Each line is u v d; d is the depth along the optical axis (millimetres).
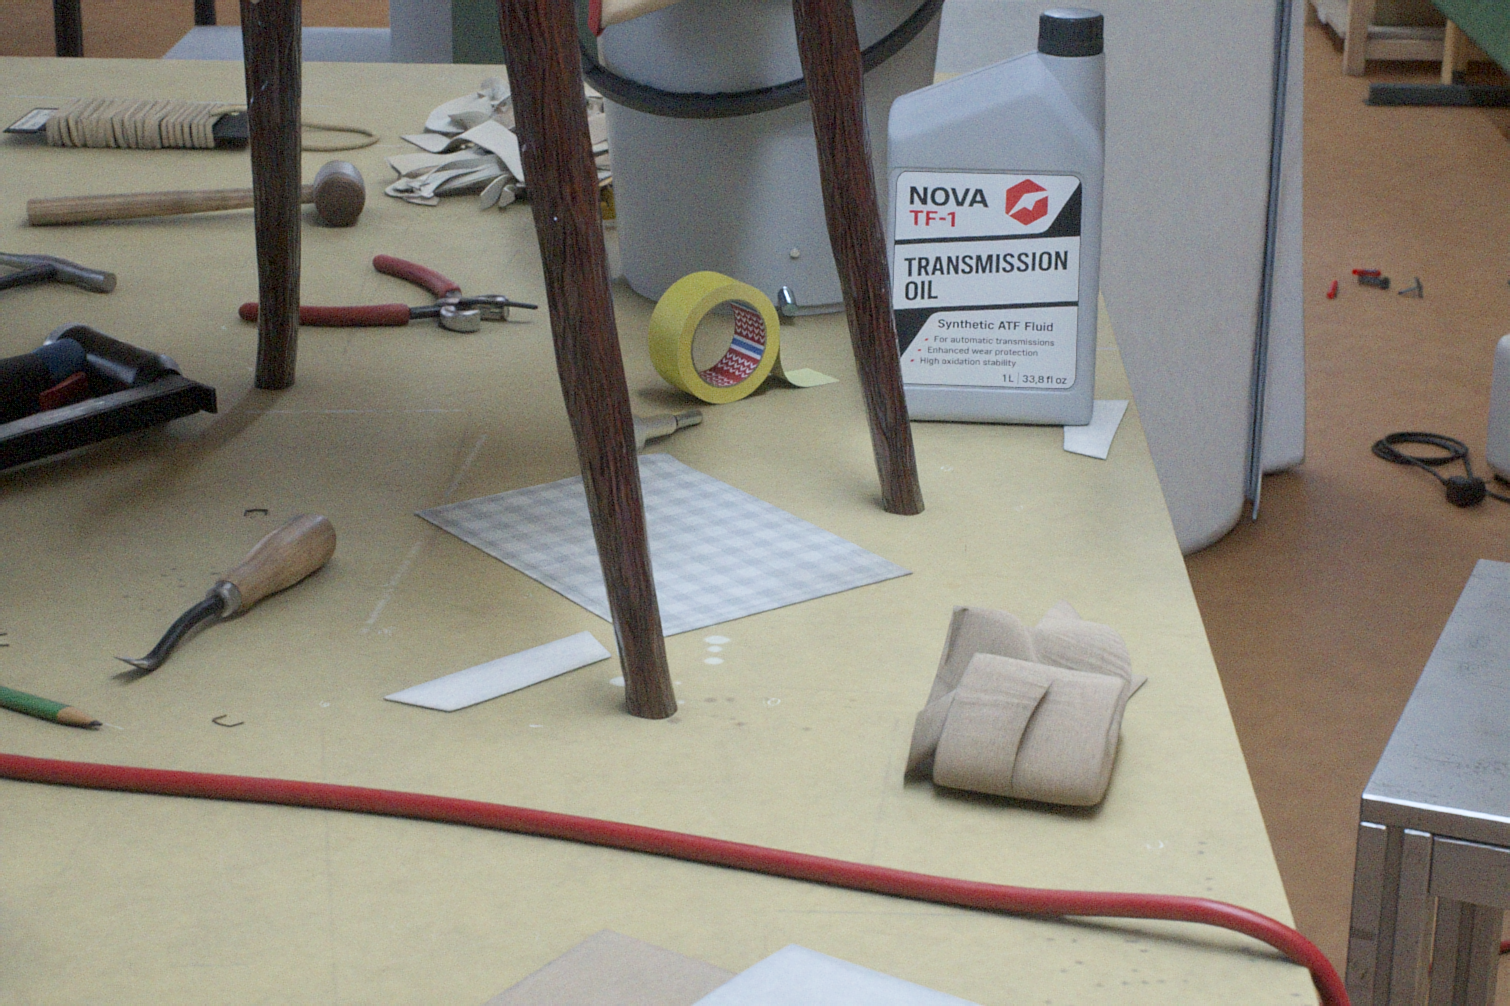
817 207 2140
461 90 2925
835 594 1648
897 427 1758
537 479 1825
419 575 1668
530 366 2050
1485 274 5456
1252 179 3921
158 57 7241
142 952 1248
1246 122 3875
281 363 1981
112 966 1236
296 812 1377
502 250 2344
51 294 2209
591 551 1704
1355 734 3486
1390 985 1646
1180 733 1474
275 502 1780
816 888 1311
